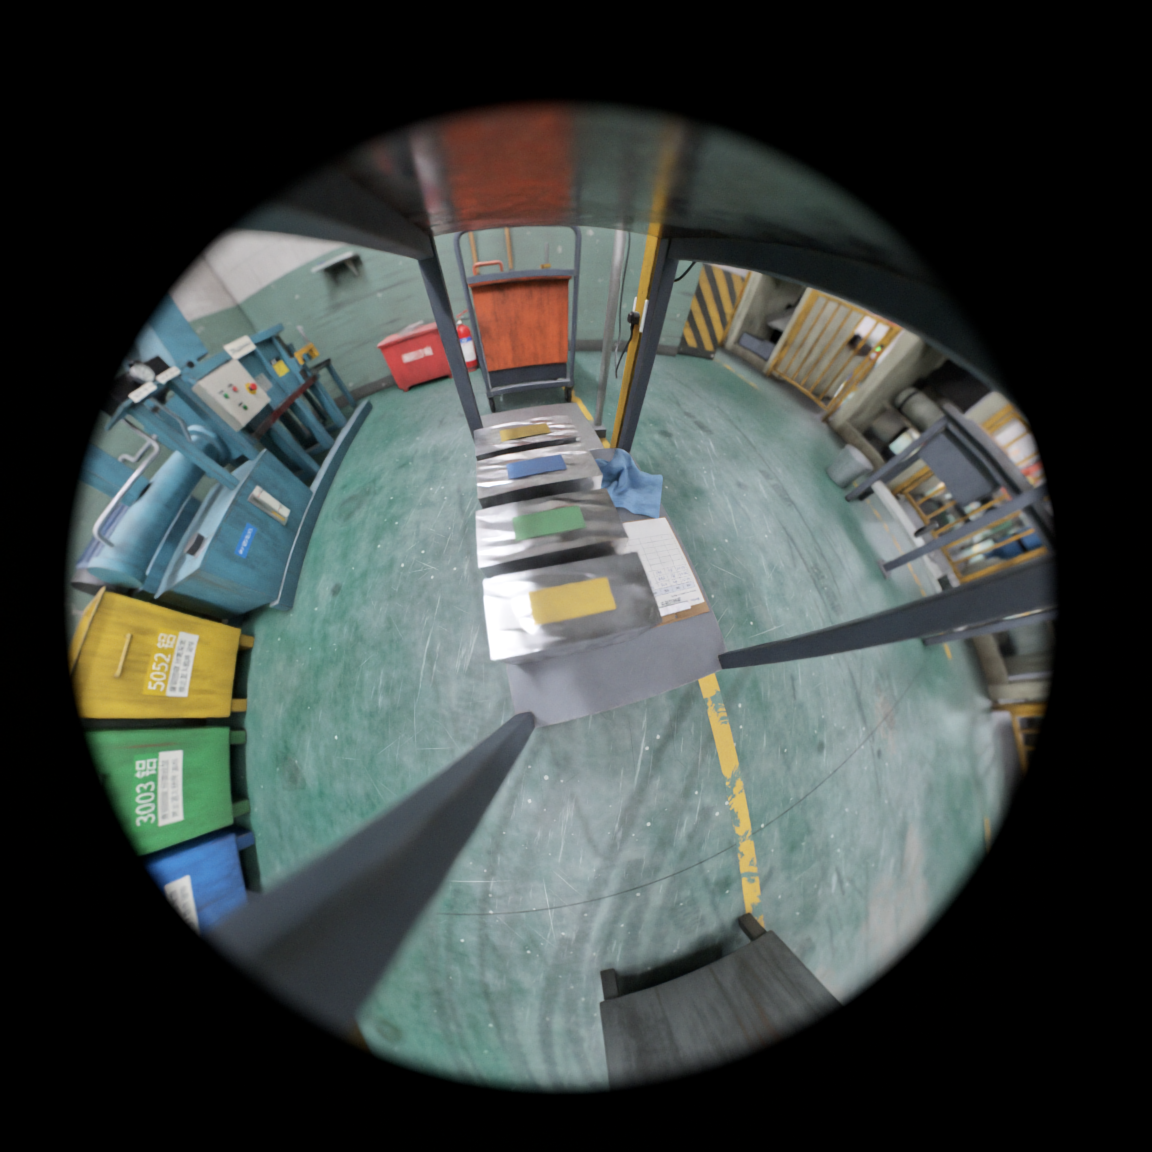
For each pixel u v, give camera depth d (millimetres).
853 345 1227
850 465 938
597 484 507
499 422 993
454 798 109
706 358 1937
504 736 266
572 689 498
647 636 542
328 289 648
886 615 151
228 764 380
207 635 439
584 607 369
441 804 97
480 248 781
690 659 519
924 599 113
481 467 494
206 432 354
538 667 516
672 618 555
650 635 542
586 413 1181
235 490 472
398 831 68
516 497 487
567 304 688
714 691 637
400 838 63
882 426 1356
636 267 1016
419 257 164
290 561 738
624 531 424
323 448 1040
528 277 548
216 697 423
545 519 432
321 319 798
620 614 368
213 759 334
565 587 381
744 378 1777
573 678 507
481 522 433
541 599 374
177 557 363
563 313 727
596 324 1495
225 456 479
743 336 2036
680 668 512
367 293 802
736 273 994
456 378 433
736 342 2189
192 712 318
